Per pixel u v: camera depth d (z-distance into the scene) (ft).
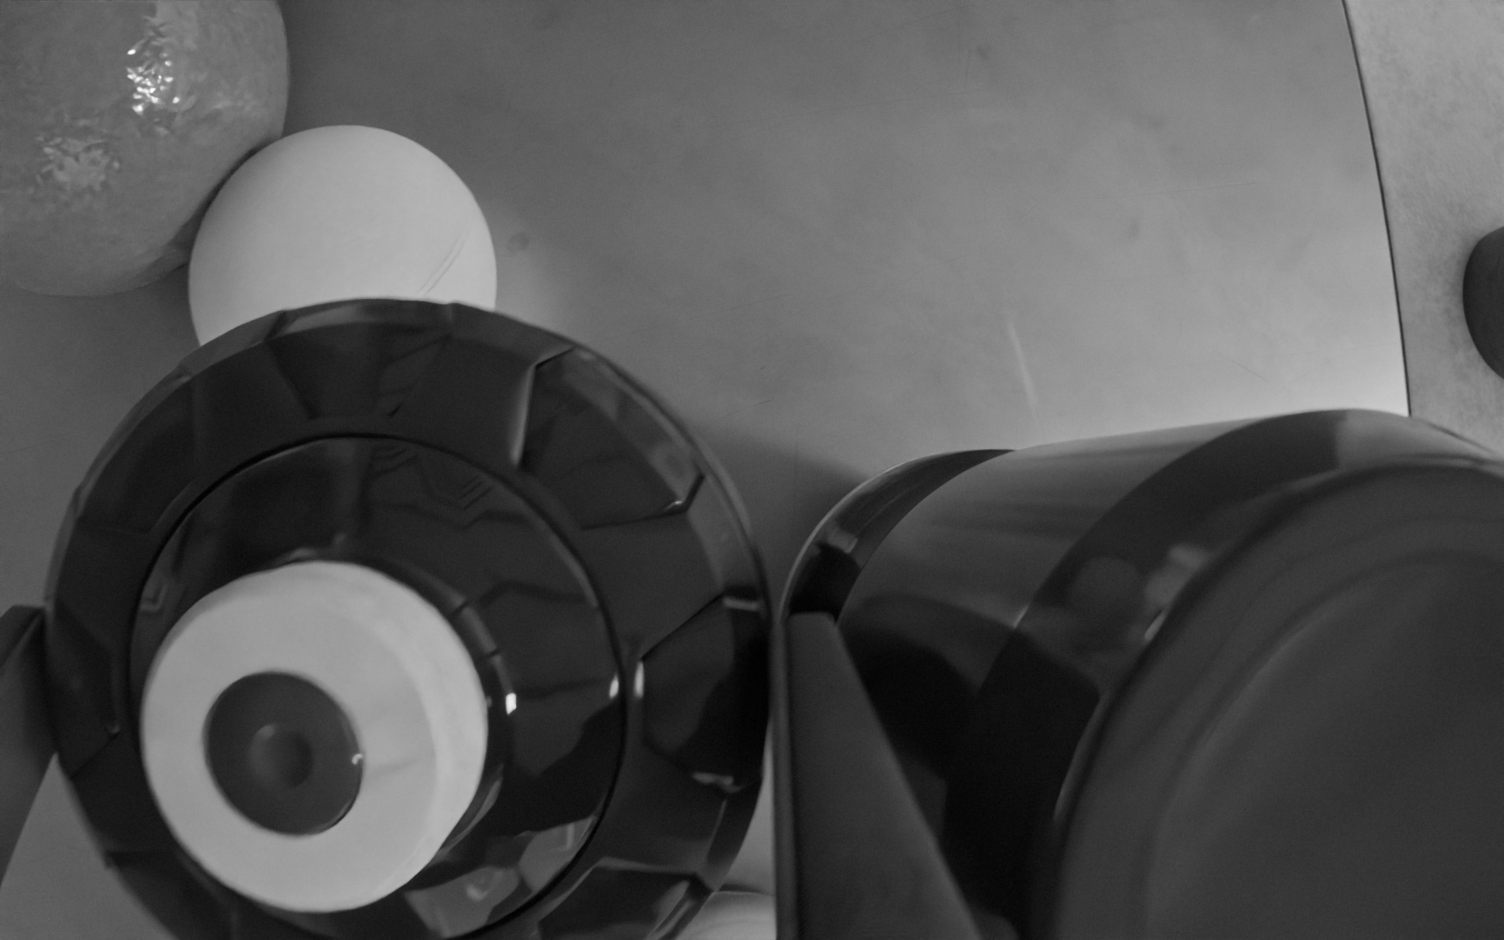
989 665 0.291
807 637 0.300
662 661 0.296
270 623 0.227
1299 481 0.255
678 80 0.890
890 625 0.420
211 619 0.227
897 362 0.895
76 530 0.290
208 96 0.663
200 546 0.283
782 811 0.250
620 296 0.885
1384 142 3.927
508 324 0.306
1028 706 0.270
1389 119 3.931
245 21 0.684
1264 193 0.914
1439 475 0.250
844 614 0.517
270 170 0.684
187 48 0.641
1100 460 0.357
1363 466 0.252
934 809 0.296
